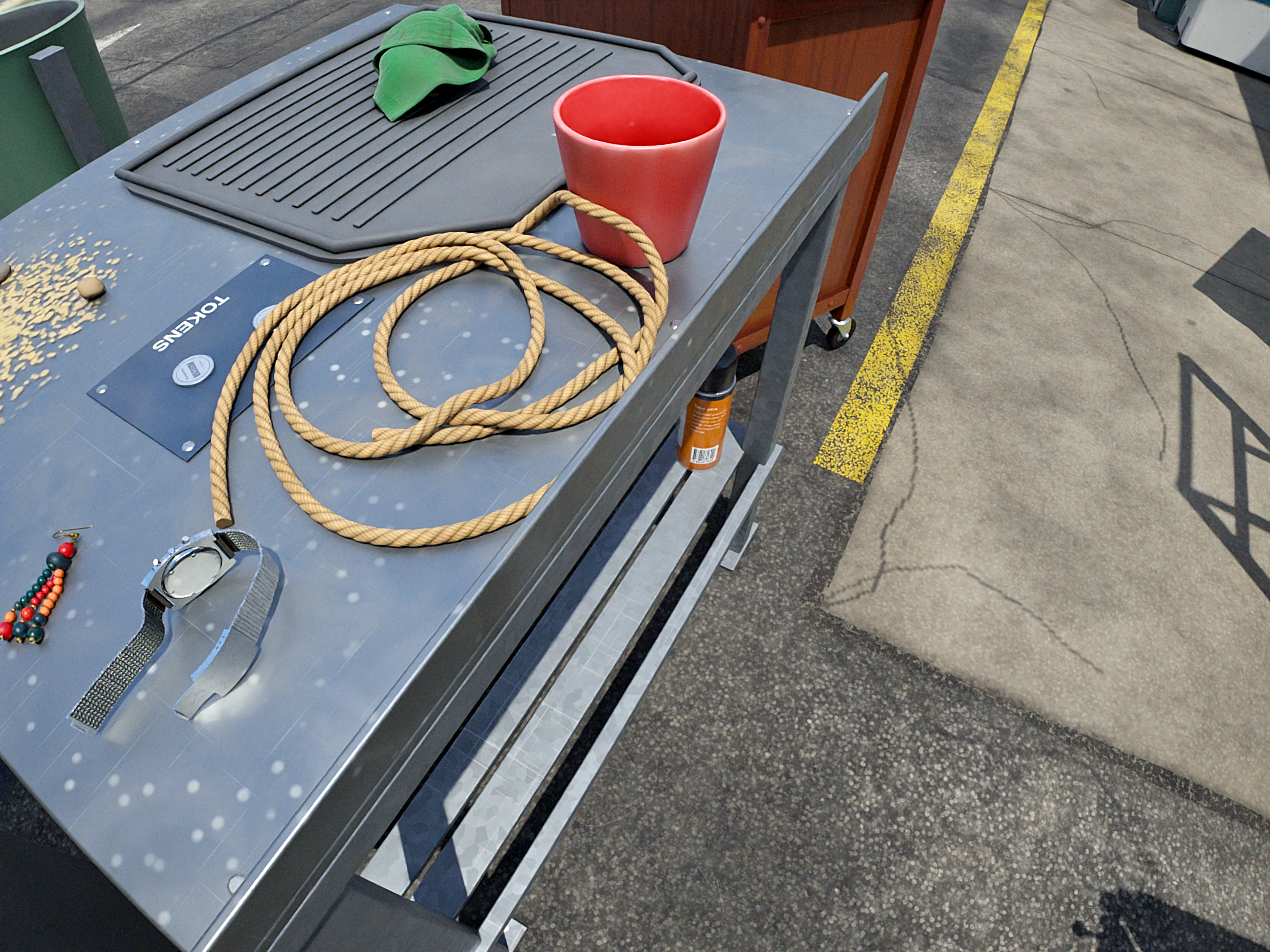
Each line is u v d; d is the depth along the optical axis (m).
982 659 1.108
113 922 0.631
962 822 0.954
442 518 0.353
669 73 0.672
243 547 0.326
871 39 0.961
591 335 0.436
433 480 0.367
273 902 0.232
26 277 0.485
